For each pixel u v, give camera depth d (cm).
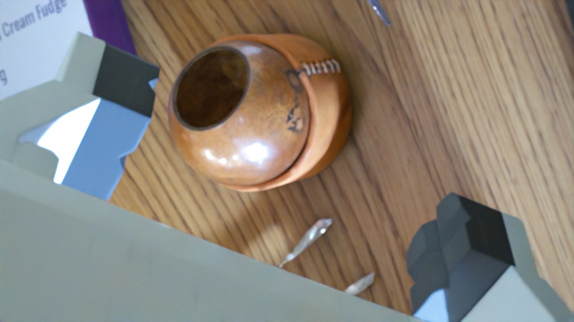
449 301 16.6
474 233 16.3
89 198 11.1
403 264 51.9
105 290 10.0
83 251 10.3
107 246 10.5
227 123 45.6
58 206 10.6
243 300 11.0
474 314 16.7
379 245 52.4
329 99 49.5
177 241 11.2
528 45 48.1
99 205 11.1
